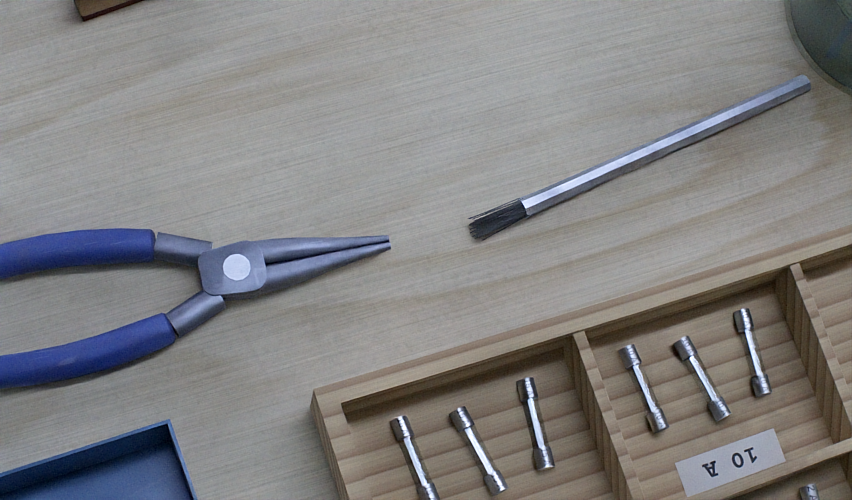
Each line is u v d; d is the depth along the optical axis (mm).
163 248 530
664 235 564
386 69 573
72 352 512
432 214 556
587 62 584
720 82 588
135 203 544
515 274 552
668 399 538
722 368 544
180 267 539
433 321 543
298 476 519
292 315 538
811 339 536
